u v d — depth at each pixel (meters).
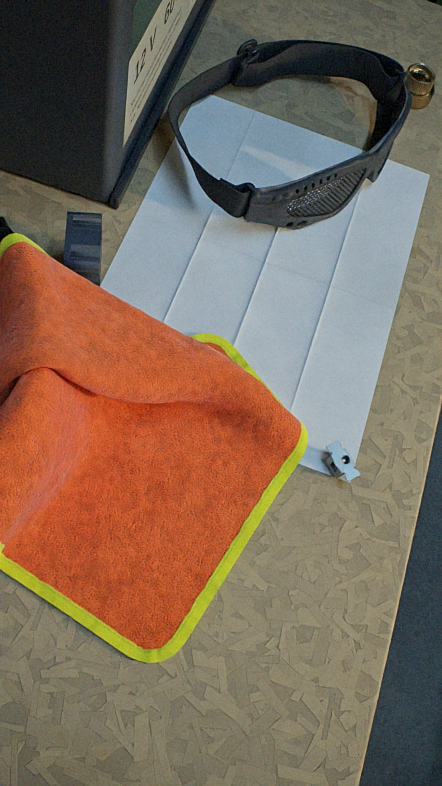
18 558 0.404
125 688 0.386
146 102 0.523
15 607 0.395
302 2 0.644
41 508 0.412
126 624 0.397
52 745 0.369
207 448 0.448
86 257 0.451
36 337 0.388
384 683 1.236
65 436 0.400
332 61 0.584
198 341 0.445
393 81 0.564
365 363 0.493
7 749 0.365
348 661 0.408
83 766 0.367
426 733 1.211
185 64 0.584
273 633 0.409
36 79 0.440
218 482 0.440
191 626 0.402
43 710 0.375
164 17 0.488
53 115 0.460
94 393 0.432
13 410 0.372
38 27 0.409
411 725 1.213
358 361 0.493
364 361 0.493
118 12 0.391
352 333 0.501
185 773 0.372
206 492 0.436
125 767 0.370
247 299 0.501
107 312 0.426
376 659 0.411
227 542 0.425
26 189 0.513
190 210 0.526
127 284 0.492
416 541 1.353
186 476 0.438
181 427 0.451
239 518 0.432
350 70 0.586
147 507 0.427
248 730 0.386
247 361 0.480
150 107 0.541
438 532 1.367
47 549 0.408
